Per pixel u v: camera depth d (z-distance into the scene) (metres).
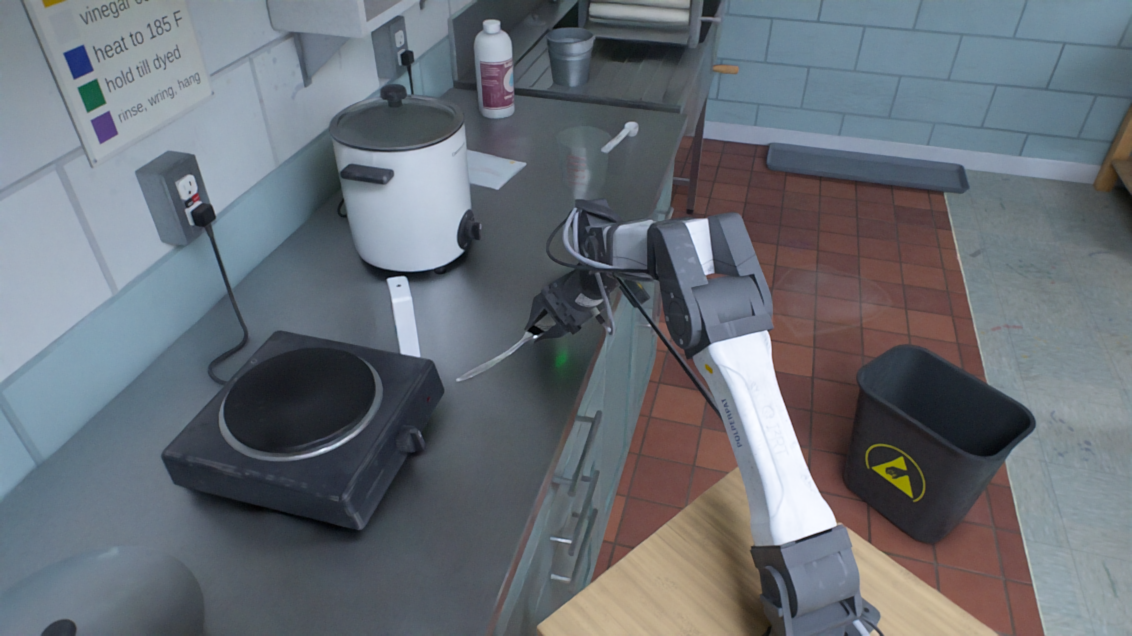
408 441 0.939
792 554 0.674
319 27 1.267
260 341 1.172
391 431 0.934
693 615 0.795
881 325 2.673
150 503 0.927
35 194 0.921
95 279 1.028
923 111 3.536
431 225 1.255
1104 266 2.976
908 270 2.946
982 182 3.523
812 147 3.730
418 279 1.305
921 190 3.458
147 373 1.112
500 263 1.346
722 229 0.760
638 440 2.234
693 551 0.857
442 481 0.957
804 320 2.692
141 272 1.105
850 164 3.654
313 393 0.960
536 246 1.391
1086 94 3.315
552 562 1.232
